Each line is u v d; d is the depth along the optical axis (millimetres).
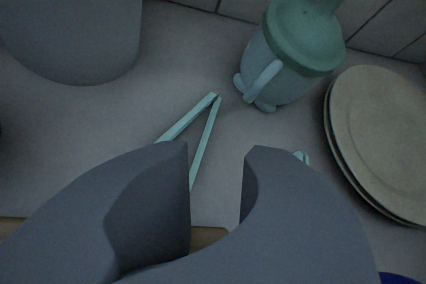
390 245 265
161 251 95
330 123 273
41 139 188
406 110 332
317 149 279
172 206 96
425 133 326
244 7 293
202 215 209
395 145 300
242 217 96
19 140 183
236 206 222
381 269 250
